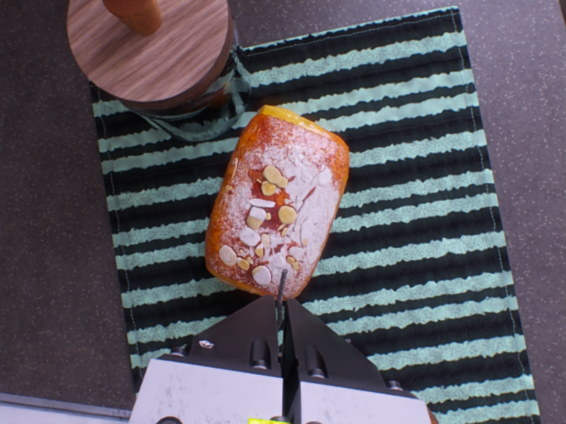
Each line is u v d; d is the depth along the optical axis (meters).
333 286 0.295
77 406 0.124
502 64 0.299
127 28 0.207
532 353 0.288
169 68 0.205
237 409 0.118
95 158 0.314
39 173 0.316
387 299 0.292
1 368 0.311
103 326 0.308
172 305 0.302
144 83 0.205
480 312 0.288
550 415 0.286
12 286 0.314
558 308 0.289
